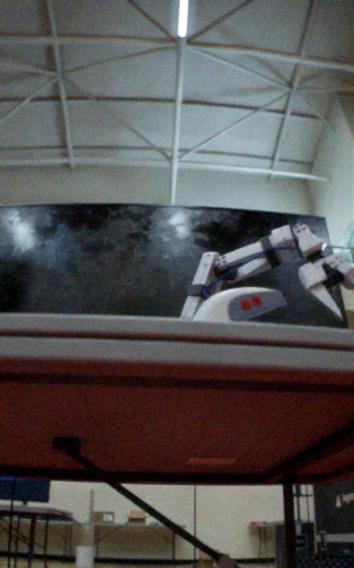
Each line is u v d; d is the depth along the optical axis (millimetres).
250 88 8843
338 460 840
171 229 1001
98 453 752
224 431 595
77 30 7597
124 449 721
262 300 421
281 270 976
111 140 10099
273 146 10274
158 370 320
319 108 9207
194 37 6735
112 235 983
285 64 8280
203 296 624
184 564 7225
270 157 10588
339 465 903
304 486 7941
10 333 312
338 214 9131
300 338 332
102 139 10057
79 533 7285
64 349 311
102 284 928
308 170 10902
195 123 9719
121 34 7713
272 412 506
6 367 314
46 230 980
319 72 8395
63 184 10435
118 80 8641
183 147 10356
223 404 476
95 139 10044
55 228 984
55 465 907
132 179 10660
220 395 446
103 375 332
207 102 9197
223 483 999
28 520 6549
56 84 8624
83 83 8654
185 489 7752
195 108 9344
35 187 10341
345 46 7845
